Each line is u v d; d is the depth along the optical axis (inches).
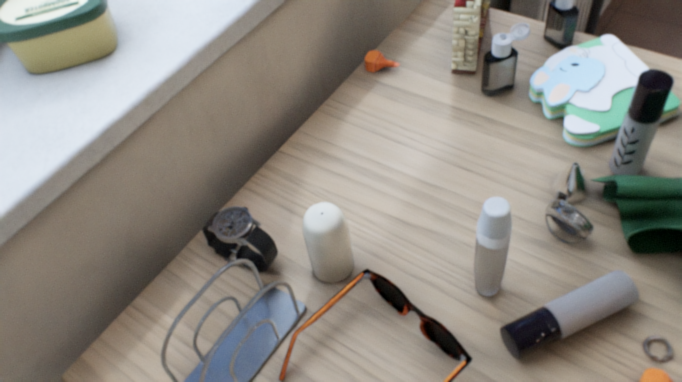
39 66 25.51
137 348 25.27
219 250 27.46
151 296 26.78
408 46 35.47
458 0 30.42
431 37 35.74
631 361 22.58
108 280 28.36
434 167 29.52
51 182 22.27
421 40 35.67
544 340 22.46
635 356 22.68
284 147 31.54
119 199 26.98
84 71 25.67
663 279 24.48
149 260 30.17
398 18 41.40
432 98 32.53
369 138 31.23
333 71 37.30
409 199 28.48
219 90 29.58
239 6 27.34
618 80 30.53
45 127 23.70
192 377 24.01
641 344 22.93
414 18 37.06
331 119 32.43
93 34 25.17
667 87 23.94
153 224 29.40
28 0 25.30
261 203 29.37
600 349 22.99
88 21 24.57
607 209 26.86
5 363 25.28
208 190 31.85
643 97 24.45
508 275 25.39
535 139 29.88
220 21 26.79
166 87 25.08
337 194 29.17
